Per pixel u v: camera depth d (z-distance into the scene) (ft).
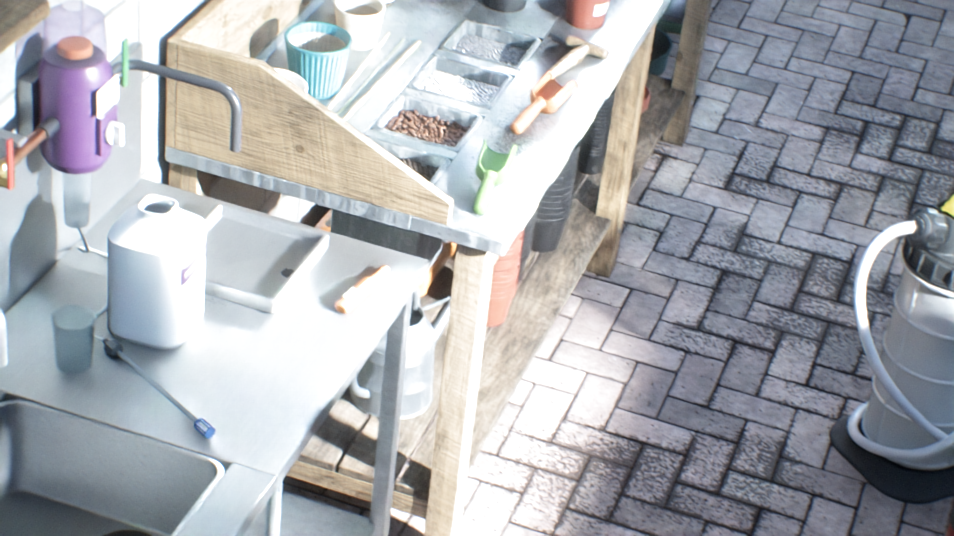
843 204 19.588
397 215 13.239
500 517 15.262
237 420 11.374
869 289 18.395
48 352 11.717
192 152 13.552
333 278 12.633
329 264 12.757
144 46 13.033
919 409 15.733
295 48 14.103
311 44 14.501
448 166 13.778
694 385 16.899
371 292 12.549
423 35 15.322
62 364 11.638
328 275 12.655
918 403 15.711
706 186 19.611
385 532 14.002
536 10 15.867
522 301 16.596
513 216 13.326
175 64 13.247
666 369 17.059
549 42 15.439
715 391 16.868
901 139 20.782
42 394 11.394
